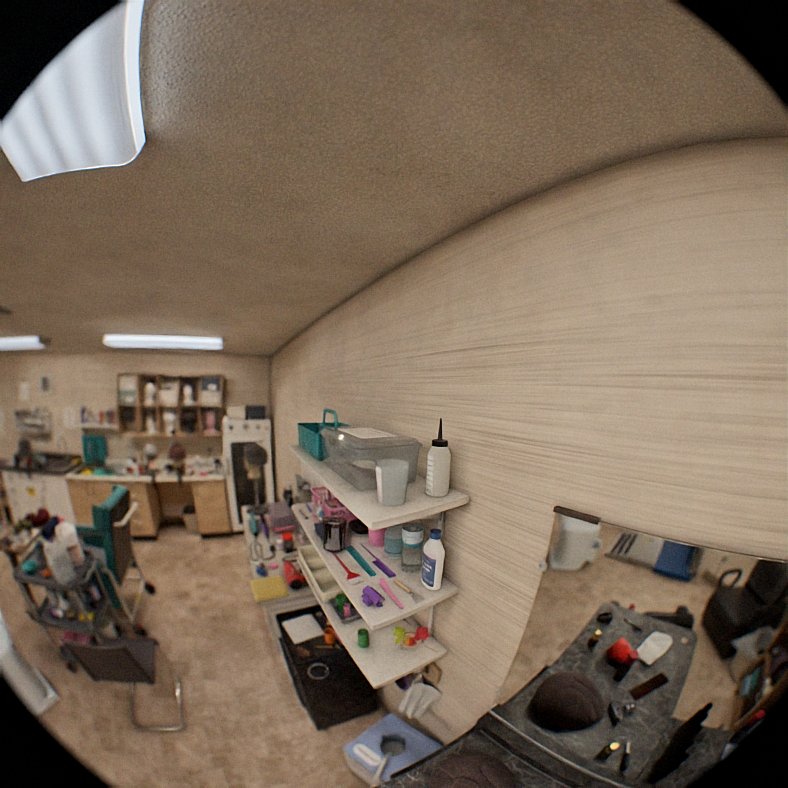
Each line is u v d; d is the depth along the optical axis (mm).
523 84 204
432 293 775
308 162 405
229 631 1469
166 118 195
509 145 341
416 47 168
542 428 494
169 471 2690
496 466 585
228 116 246
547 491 476
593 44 92
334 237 719
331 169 433
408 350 875
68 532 748
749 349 180
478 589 597
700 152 155
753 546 140
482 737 393
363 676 926
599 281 386
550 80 182
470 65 190
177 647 1104
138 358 2641
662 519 287
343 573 695
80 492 1781
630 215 312
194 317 1463
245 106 236
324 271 965
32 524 756
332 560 756
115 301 934
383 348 1008
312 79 214
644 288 319
